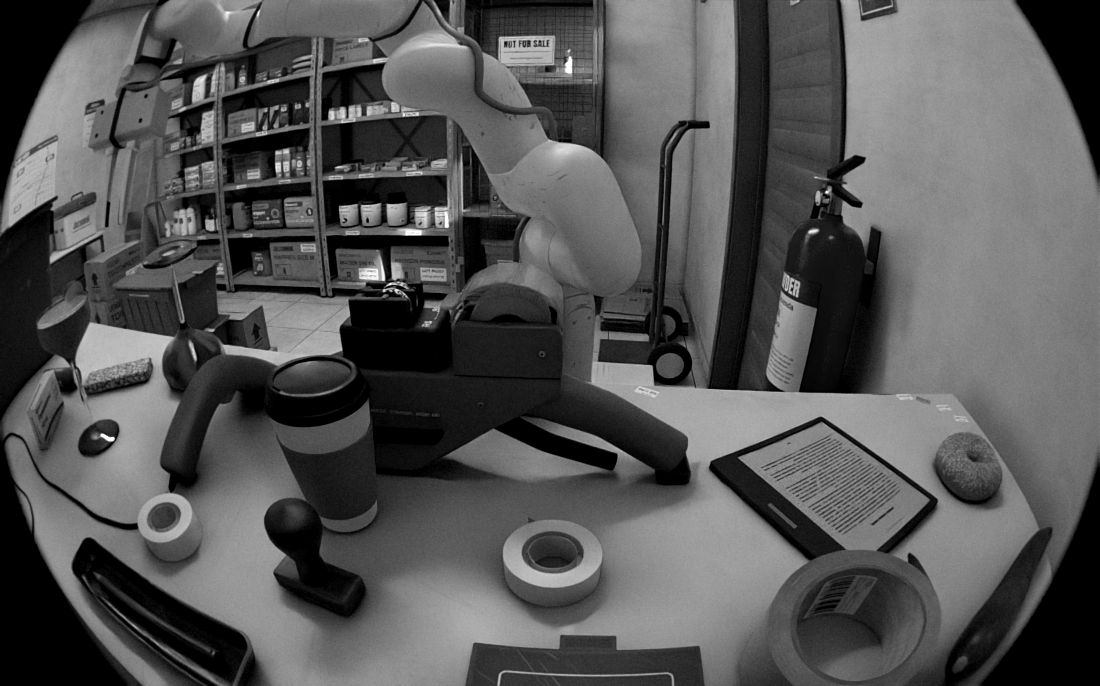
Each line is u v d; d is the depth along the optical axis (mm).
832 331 761
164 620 178
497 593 263
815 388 802
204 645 168
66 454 282
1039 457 273
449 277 3192
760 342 1885
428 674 205
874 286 767
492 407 330
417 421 337
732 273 2028
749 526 310
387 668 204
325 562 252
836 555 221
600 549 275
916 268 617
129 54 359
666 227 2106
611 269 610
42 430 265
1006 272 380
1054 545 176
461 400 329
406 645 221
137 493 280
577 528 291
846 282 729
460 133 2722
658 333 2286
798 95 1396
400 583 264
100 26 1809
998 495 277
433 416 334
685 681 190
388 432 341
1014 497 264
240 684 154
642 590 266
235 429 389
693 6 2692
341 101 3174
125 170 408
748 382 2015
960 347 487
